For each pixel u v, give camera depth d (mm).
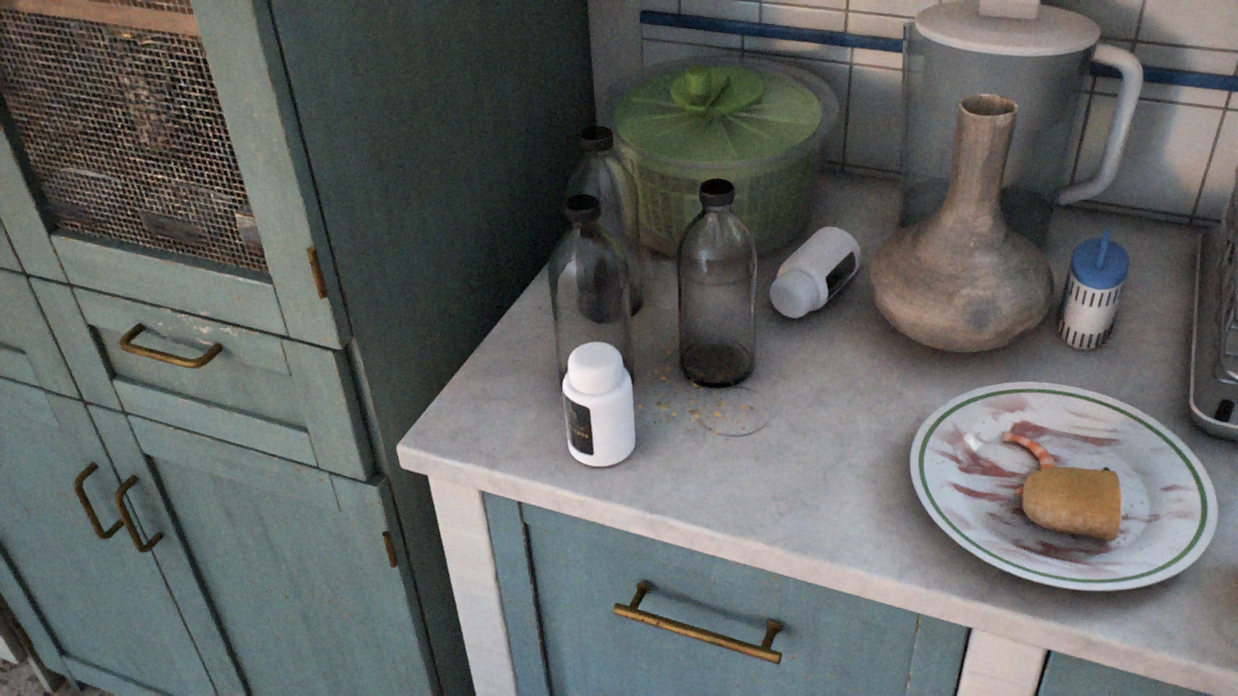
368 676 1439
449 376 1252
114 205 1238
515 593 1160
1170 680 824
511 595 1165
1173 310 1130
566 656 1206
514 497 1005
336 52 948
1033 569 858
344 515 1218
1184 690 873
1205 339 1085
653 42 1376
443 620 1366
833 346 1113
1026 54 1063
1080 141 1241
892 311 1062
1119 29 1160
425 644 1339
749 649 1003
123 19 979
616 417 962
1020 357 1085
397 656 1359
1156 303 1140
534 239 1382
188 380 1198
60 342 1237
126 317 1159
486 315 1305
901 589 879
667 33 1362
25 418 1391
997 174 1000
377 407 1125
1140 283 1168
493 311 1319
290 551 1328
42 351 1263
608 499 964
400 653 1351
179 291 1096
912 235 1089
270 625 1463
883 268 1080
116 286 1133
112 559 1532
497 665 1260
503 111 1241
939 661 965
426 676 1362
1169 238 1230
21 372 1311
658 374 1092
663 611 1090
